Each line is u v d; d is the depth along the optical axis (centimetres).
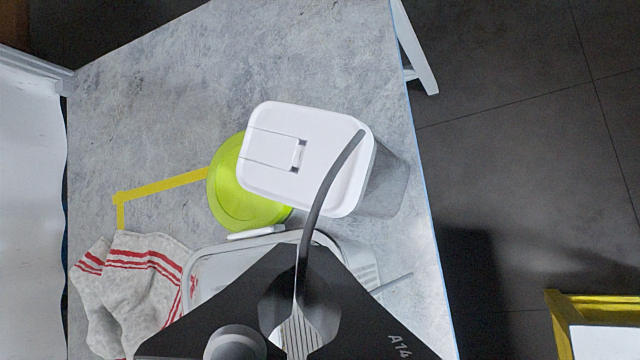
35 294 78.8
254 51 67.4
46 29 238.4
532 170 110.8
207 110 70.9
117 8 208.8
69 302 82.2
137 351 10.4
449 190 120.3
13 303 75.6
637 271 97.9
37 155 83.5
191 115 72.6
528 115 112.9
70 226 85.2
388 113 54.9
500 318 110.1
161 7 192.7
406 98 54.0
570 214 105.5
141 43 81.5
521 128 113.3
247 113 66.5
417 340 11.9
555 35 112.3
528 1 116.6
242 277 14.6
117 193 79.4
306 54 62.4
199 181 69.7
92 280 71.6
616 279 99.6
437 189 122.0
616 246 100.3
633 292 97.8
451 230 118.7
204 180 69.2
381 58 56.4
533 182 110.3
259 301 13.2
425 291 49.8
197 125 71.6
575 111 107.8
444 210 120.3
